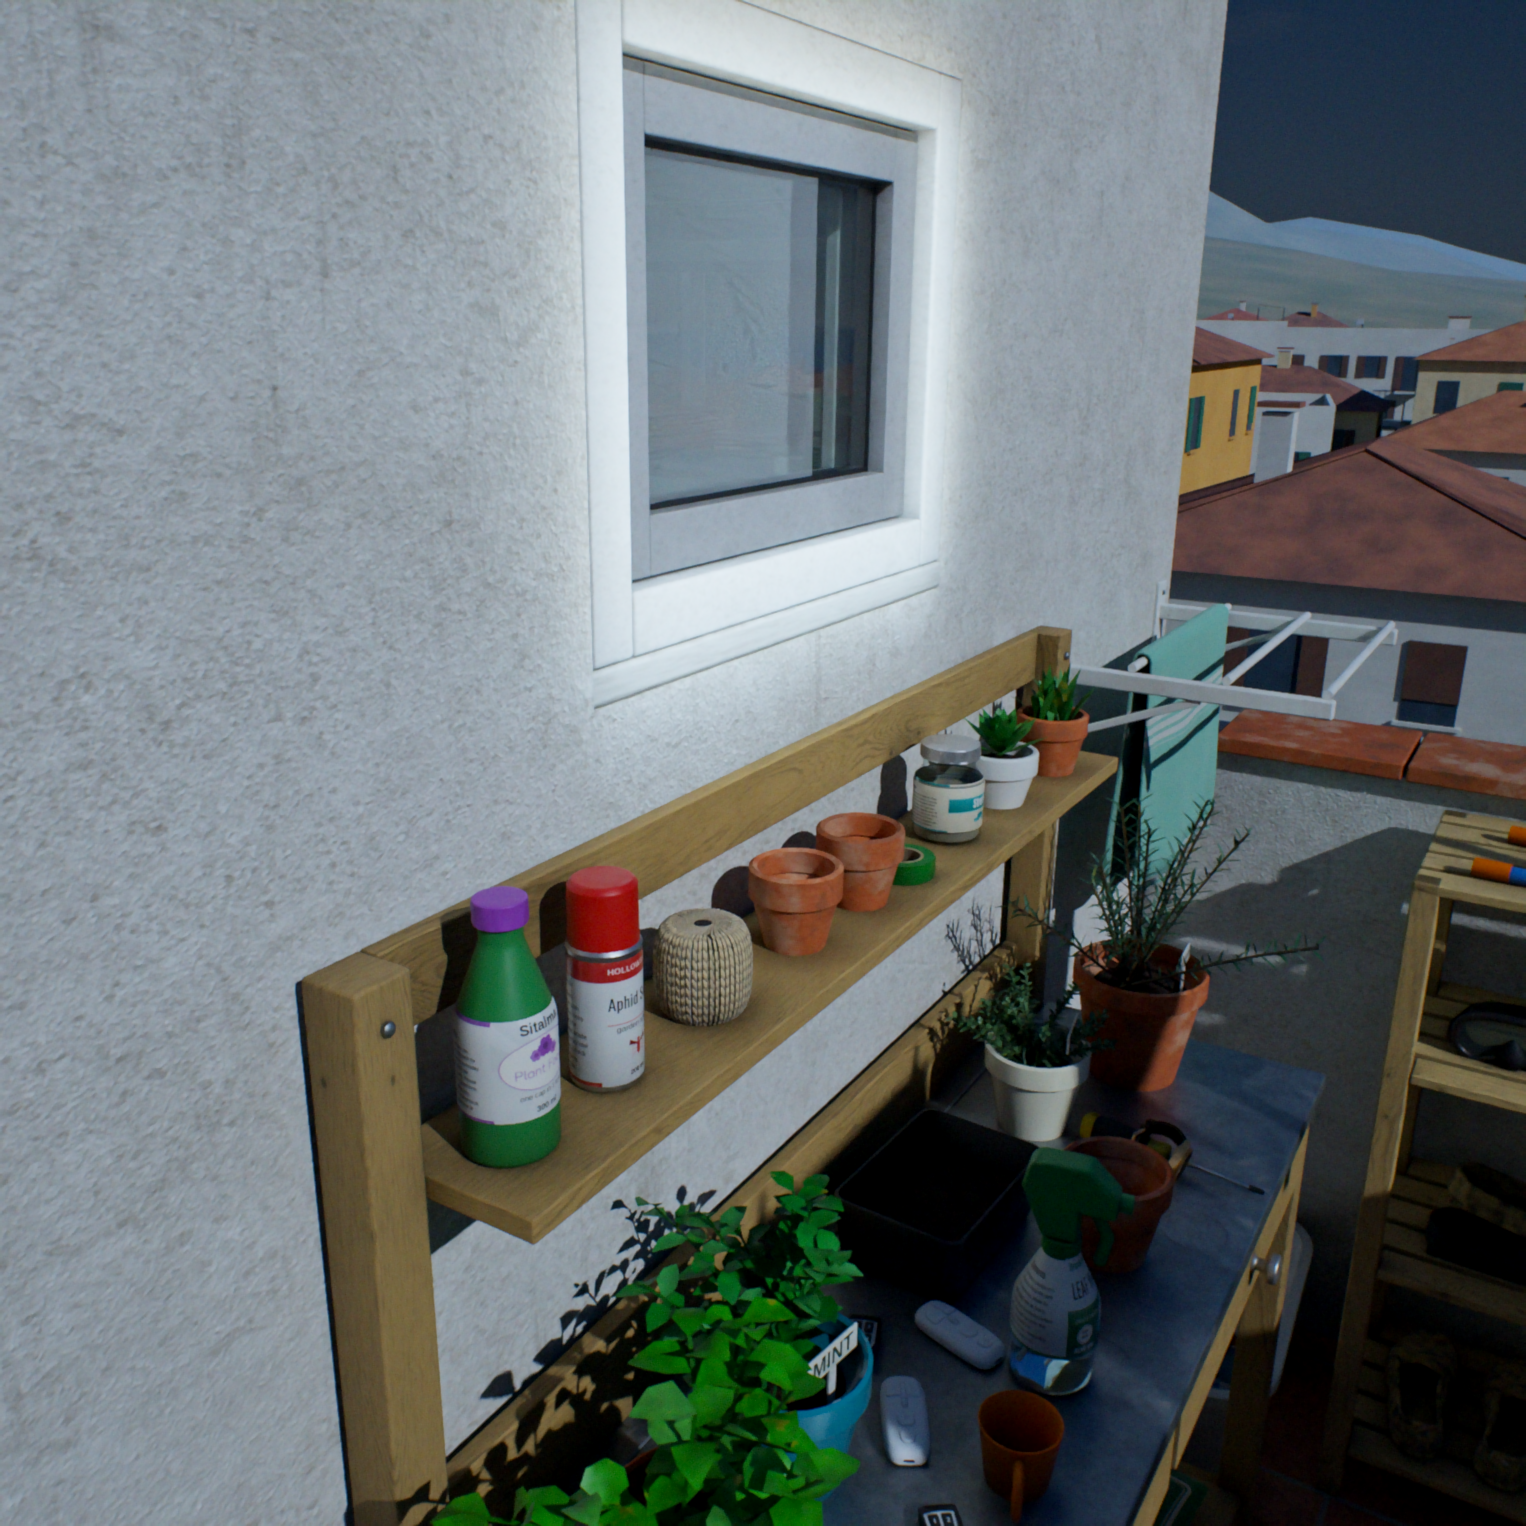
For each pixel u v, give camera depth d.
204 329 0.692
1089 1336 1.186
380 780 0.845
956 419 1.471
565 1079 0.969
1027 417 1.641
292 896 0.801
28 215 0.609
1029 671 1.715
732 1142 1.311
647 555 1.075
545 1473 1.079
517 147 0.856
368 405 0.789
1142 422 2.023
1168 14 1.828
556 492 0.940
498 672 0.921
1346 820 2.242
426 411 0.828
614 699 1.037
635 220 0.995
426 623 0.857
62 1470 0.732
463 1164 0.871
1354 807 2.230
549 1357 1.107
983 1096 1.666
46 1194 0.697
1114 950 1.654
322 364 0.757
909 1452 1.122
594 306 0.942
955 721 1.539
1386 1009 2.284
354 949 0.850
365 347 0.780
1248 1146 1.570
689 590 1.096
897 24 1.227
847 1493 1.100
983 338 1.496
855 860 1.222
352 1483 0.910
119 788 0.694
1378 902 2.248
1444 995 2.150
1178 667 1.930
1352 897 2.268
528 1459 1.055
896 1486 1.107
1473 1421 2.165
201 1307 0.794
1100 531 1.942
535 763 0.969
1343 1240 2.424
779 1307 1.021
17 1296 0.692
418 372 0.817
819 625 1.289
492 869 0.949
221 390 0.706
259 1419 0.848
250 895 0.775
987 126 1.417
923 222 1.360
